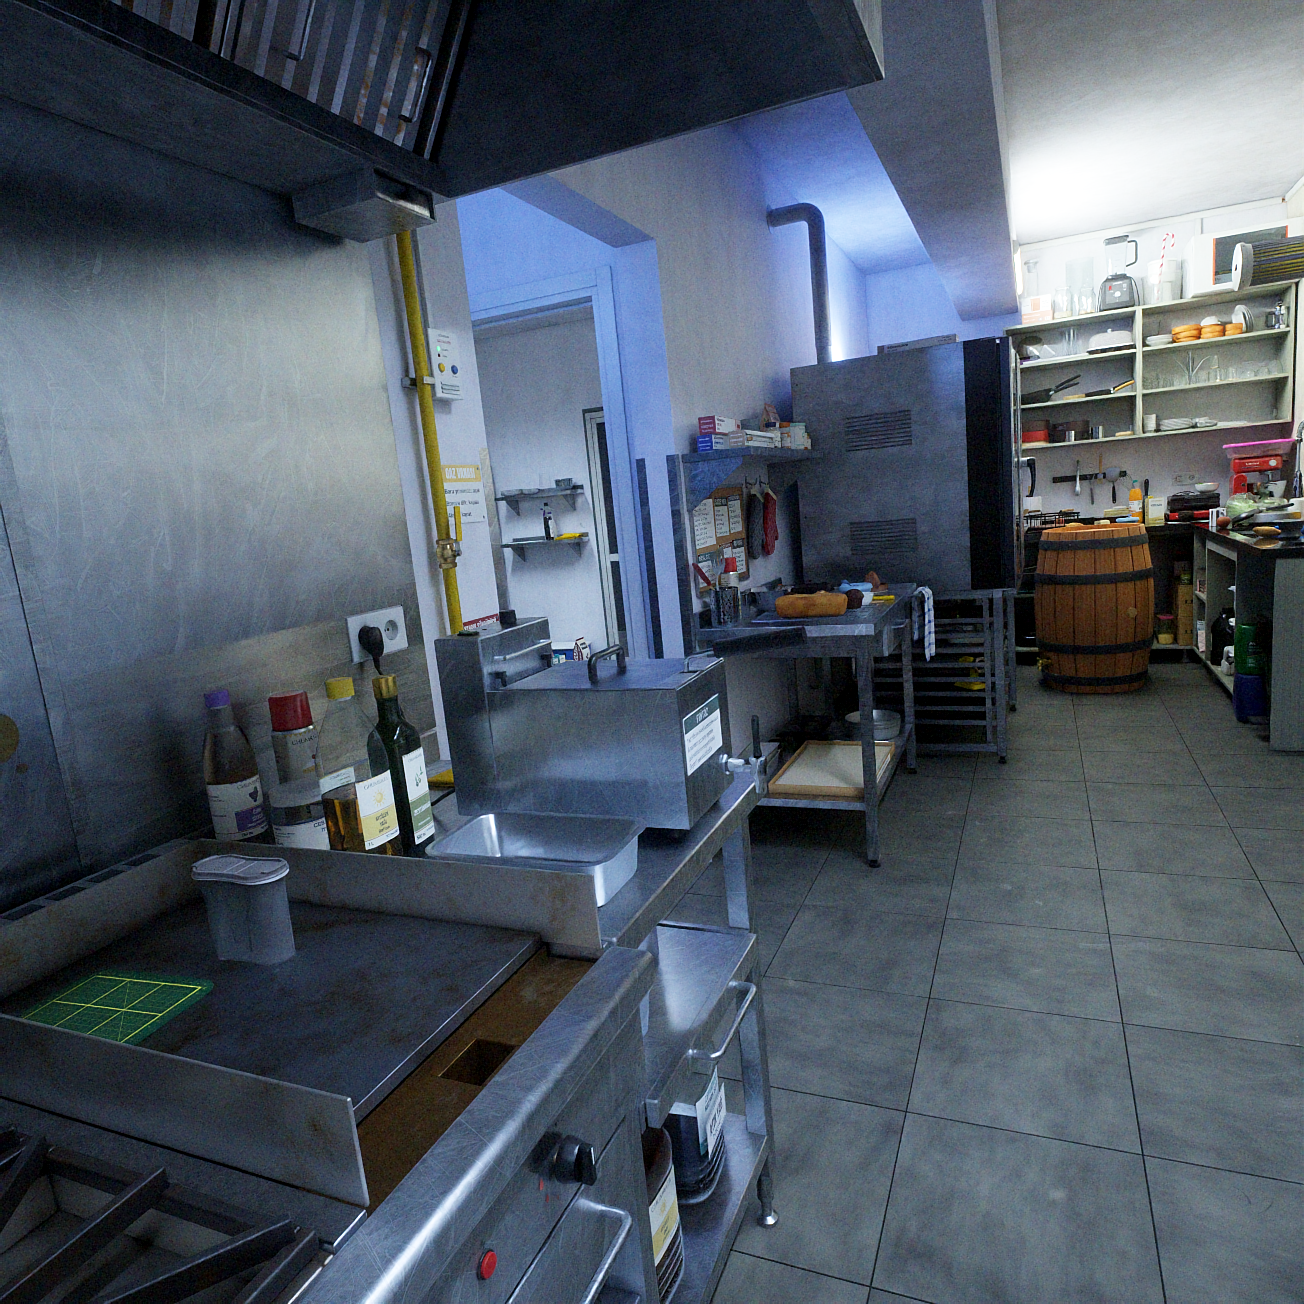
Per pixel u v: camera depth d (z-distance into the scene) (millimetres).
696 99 1337
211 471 1315
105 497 1164
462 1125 691
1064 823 3313
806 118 3648
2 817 1041
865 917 2745
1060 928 2566
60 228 1115
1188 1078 1898
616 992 863
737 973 1383
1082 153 4377
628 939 996
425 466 1783
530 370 7354
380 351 1660
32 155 1085
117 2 1016
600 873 1030
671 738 1195
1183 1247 1495
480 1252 687
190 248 1288
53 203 1108
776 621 3154
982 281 5049
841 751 3609
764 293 4058
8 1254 663
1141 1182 1638
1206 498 5590
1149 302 5846
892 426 3943
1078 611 5025
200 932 1062
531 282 3145
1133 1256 1487
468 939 978
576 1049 782
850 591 3129
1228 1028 2049
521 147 1462
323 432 1523
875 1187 1688
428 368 1758
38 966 981
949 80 2434
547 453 7447
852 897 2887
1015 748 4260
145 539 1215
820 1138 1830
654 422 3024
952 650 4104
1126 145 4323
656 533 3103
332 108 1328
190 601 1278
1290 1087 1841
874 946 2568
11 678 1053
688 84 1337
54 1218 695
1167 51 3353
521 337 7326
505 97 1456
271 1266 560
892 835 3360
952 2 2032
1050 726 4561
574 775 1267
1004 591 3920
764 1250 1572
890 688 4408
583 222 2657
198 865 979
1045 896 2765
